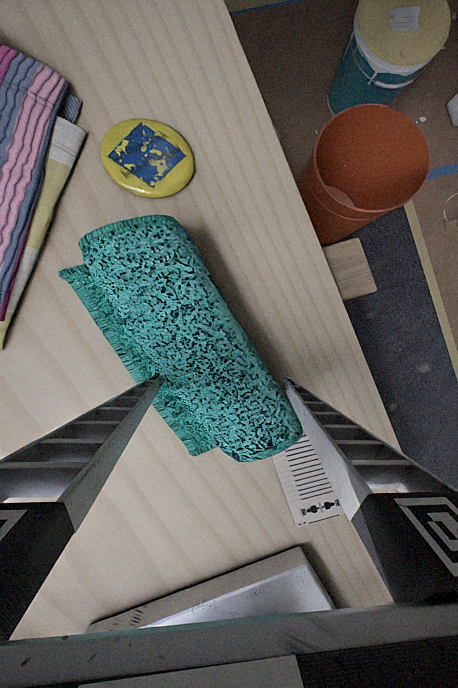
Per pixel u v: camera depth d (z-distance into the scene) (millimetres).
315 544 197
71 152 127
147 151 128
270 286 156
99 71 126
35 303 141
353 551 203
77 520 61
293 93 799
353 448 88
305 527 193
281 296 158
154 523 175
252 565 189
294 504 186
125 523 172
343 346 170
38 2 118
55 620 179
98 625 179
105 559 175
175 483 172
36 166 121
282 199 148
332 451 85
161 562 181
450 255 969
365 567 208
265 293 156
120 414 98
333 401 176
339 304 164
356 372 175
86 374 151
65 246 138
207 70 132
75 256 139
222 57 131
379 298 963
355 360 173
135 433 162
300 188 698
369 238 916
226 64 132
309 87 802
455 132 888
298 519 189
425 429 1101
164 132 129
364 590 212
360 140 663
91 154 132
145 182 132
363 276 199
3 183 117
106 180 134
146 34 125
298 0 756
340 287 198
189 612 171
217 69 132
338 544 200
